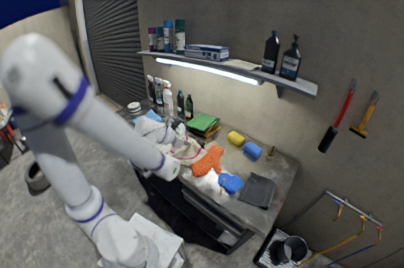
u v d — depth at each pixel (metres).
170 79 1.351
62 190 0.353
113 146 0.356
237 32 0.748
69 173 0.356
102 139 0.319
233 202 0.695
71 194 0.376
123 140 0.367
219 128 1.128
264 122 0.940
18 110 0.201
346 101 0.500
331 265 0.892
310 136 0.755
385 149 0.425
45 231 1.118
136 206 1.544
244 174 0.823
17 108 0.198
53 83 0.167
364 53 0.357
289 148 0.892
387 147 0.413
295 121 0.786
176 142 0.760
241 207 0.673
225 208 0.674
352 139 0.569
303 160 0.852
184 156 0.893
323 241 0.953
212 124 1.059
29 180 1.392
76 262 0.971
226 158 0.916
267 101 0.856
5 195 1.278
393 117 0.348
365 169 0.550
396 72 0.263
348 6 0.295
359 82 0.437
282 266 1.021
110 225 0.461
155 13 1.037
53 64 0.158
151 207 1.547
